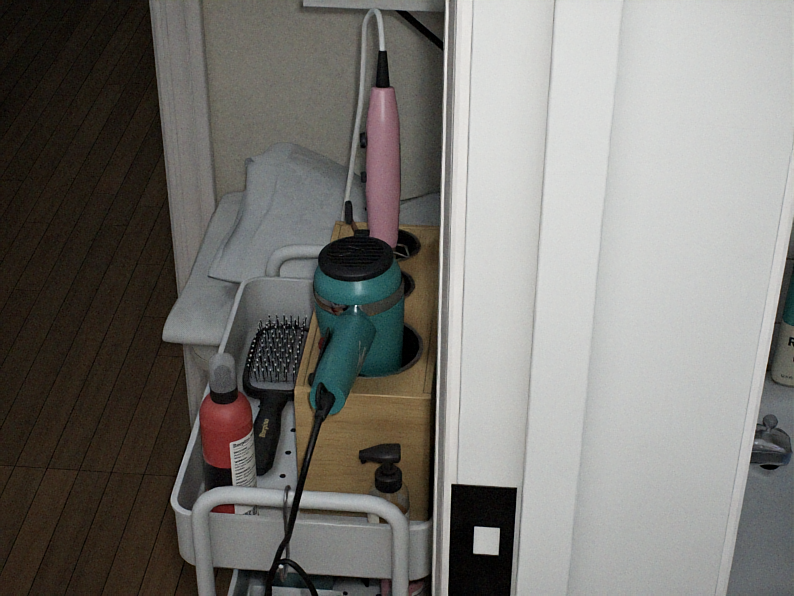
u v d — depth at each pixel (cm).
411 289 147.1
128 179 340.2
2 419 267.2
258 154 209.2
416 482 138.3
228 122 206.8
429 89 201.0
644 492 88.8
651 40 72.6
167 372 279.0
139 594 231.1
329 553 133.6
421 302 145.5
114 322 292.6
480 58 73.9
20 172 342.8
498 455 88.3
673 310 81.3
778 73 72.9
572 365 82.7
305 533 132.5
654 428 86.0
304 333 163.8
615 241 79.2
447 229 85.0
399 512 128.8
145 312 295.5
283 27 197.9
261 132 207.2
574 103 73.6
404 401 133.1
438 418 94.0
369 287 131.8
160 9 197.3
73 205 330.3
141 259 311.8
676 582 92.7
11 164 345.9
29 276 306.3
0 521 244.9
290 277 164.3
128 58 394.4
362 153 207.6
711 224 78.1
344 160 208.5
